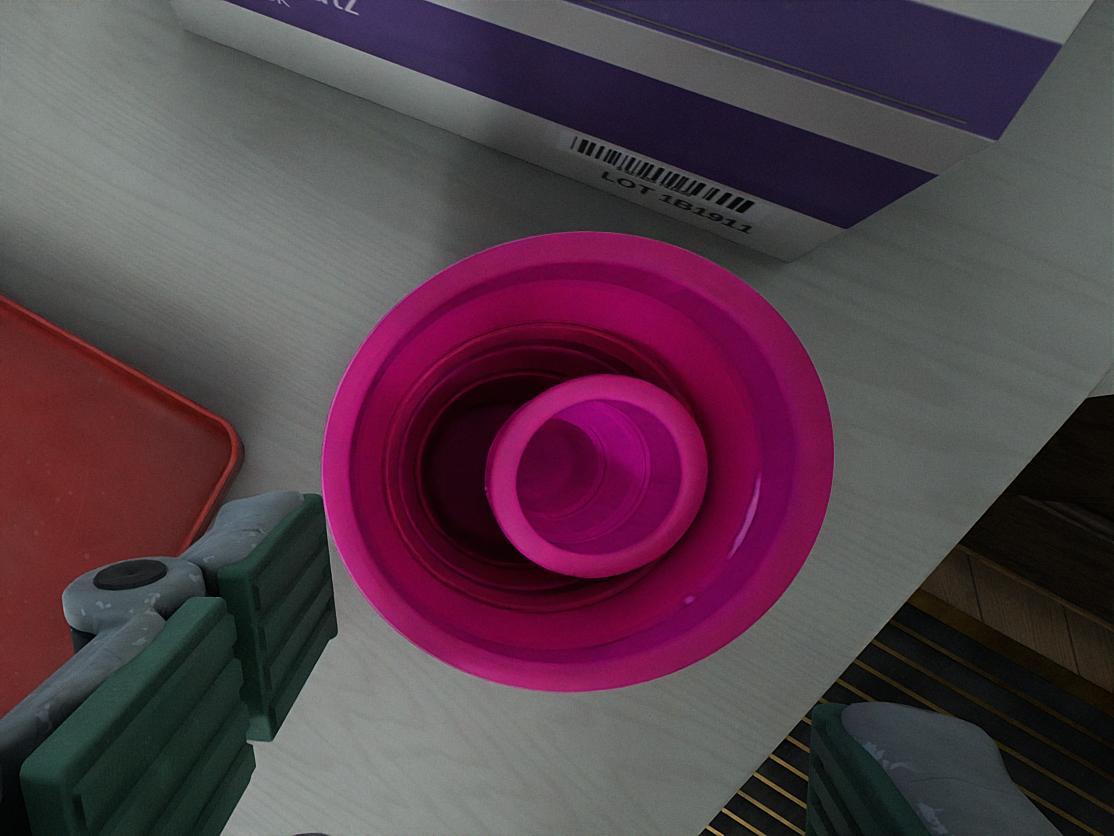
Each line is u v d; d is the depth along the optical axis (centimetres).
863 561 20.6
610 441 18.2
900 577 20.4
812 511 13.5
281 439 25.6
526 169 22.8
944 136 13.8
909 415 20.2
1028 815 6.8
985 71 13.3
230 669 7.4
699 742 22.1
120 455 27.3
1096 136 18.7
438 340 17.4
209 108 25.8
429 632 15.6
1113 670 85.8
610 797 22.9
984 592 89.1
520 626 17.2
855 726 8.2
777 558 13.7
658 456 16.9
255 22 22.9
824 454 13.4
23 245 28.4
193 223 26.2
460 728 24.2
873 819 7.3
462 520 23.6
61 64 27.5
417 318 15.5
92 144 27.3
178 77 26.1
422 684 24.5
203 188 26.0
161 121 26.4
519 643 16.5
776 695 21.4
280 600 8.8
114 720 5.6
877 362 20.3
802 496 13.5
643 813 22.7
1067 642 86.9
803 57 14.2
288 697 8.8
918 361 20.1
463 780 24.2
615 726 22.8
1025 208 19.2
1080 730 86.8
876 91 13.8
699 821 22.2
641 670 14.4
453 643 15.5
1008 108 13.3
